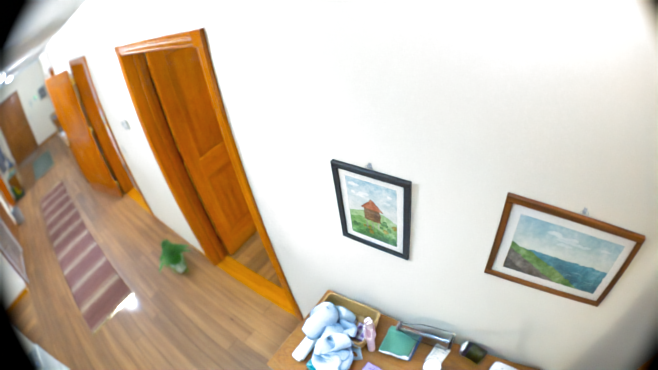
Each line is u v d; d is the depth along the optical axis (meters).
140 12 1.265
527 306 0.975
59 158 5.552
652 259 0.571
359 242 1.304
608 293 0.712
